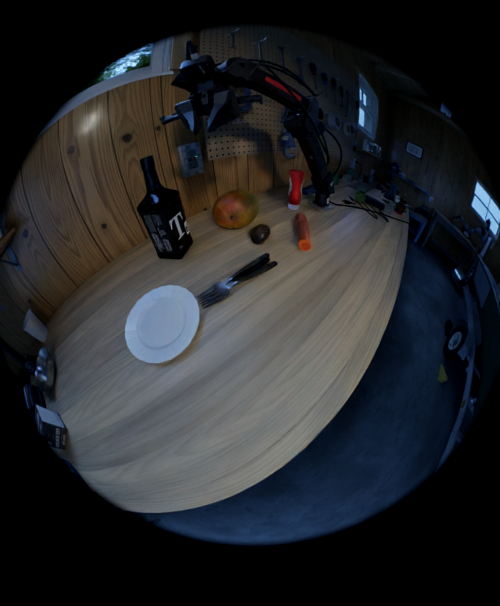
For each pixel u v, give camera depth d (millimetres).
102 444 90
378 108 731
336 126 579
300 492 364
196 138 371
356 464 439
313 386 203
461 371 510
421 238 2195
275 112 420
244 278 330
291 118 275
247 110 335
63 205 188
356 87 393
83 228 284
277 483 448
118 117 152
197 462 123
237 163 540
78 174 179
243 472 116
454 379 518
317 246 417
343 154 922
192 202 531
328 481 393
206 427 165
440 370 675
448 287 1348
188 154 369
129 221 402
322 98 436
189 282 343
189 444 143
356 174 1370
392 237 475
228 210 396
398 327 1109
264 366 229
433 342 910
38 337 159
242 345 252
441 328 976
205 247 424
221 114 151
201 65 56
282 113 438
